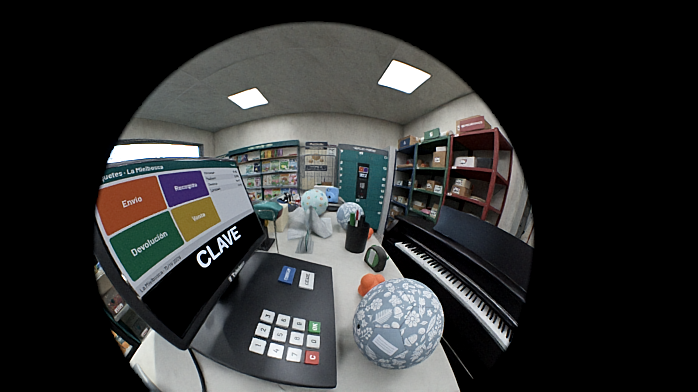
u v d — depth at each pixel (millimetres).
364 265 388
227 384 99
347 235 450
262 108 1682
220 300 186
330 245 501
